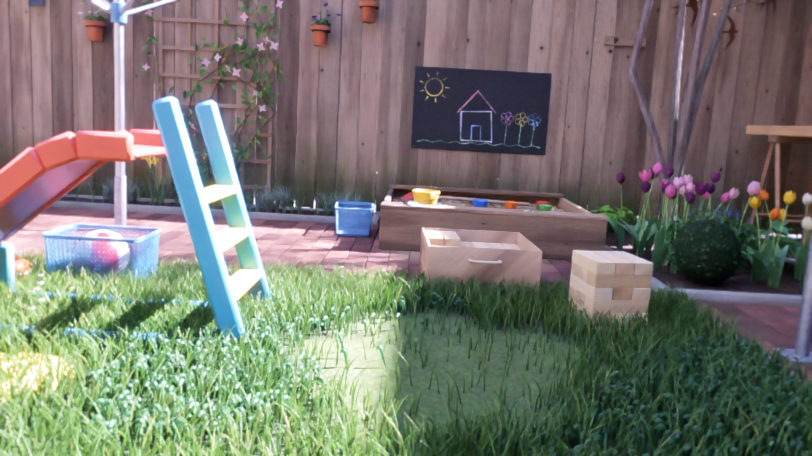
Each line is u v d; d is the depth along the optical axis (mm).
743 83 4699
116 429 1351
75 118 4822
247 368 1723
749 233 3582
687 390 1776
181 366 1715
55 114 4821
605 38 4653
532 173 4818
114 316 1985
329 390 1628
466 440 1384
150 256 2692
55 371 1680
